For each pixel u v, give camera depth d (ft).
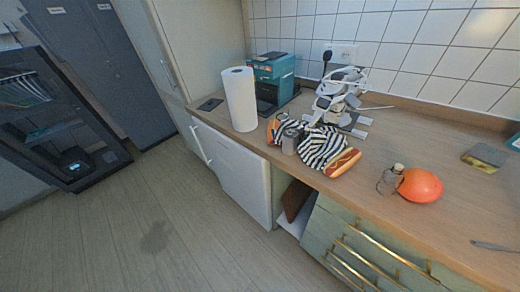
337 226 1.761
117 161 5.368
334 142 1.582
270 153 1.703
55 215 4.418
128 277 3.193
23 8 3.872
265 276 3.056
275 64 1.901
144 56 3.356
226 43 3.116
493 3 1.302
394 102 2.184
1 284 3.183
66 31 3.641
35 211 4.563
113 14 4.121
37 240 3.890
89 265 3.399
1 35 3.781
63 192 5.053
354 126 1.946
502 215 1.032
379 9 1.814
